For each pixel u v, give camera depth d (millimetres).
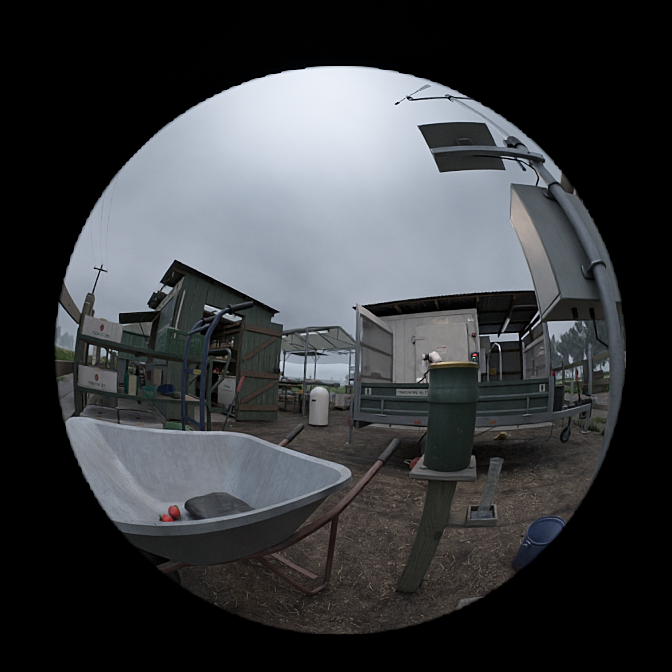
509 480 1141
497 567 310
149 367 3815
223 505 464
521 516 611
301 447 2576
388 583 441
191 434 647
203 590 214
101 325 638
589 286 184
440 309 4478
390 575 495
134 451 401
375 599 346
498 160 284
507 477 1206
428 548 405
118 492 213
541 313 366
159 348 1226
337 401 7235
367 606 306
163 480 445
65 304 303
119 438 367
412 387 1939
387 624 181
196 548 190
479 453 2016
